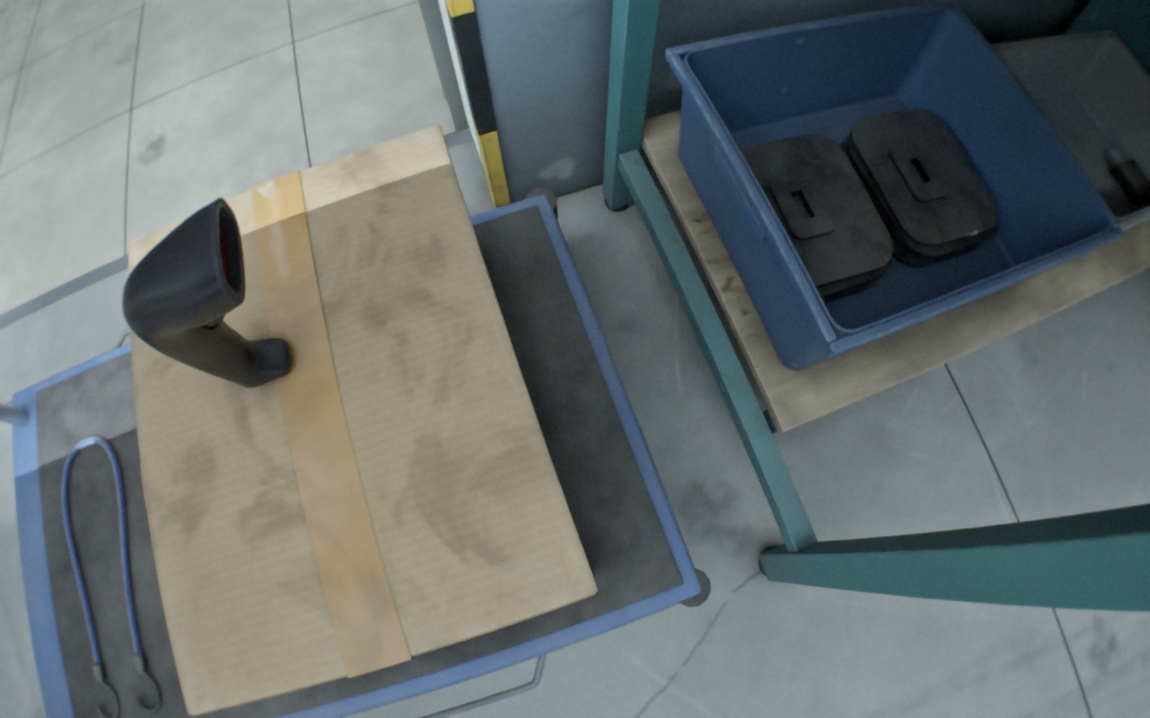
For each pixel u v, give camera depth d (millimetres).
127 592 577
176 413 414
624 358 871
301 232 466
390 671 571
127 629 570
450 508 396
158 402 417
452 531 391
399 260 458
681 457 825
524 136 795
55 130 1035
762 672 730
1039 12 863
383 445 410
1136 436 834
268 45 1091
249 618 368
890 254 674
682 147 745
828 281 661
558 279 718
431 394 422
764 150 720
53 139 1026
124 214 956
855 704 713
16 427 648
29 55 1130
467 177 973
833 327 527
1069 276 737
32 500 617
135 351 431
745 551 783
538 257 728
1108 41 754
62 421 649
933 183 704
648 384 859
